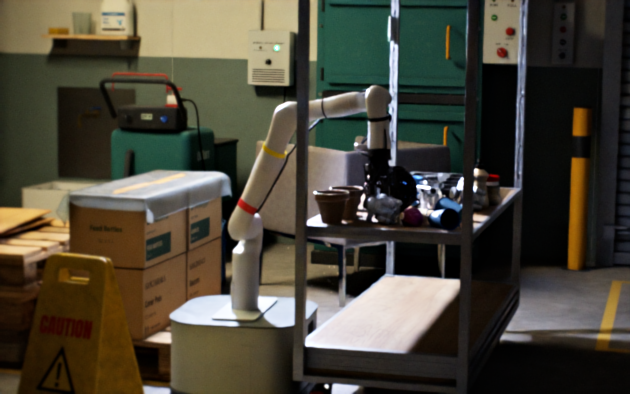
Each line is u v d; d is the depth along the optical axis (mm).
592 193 7124
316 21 7365
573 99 7088
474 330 4269
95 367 3464
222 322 4139
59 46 7641
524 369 4781
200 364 4130
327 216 3993
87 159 7780
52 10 7725
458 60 6620
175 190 4725
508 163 7210
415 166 6002
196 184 4923
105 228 4491
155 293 4594
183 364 4151
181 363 4156
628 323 5604
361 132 6780
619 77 6910
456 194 4340
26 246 4778
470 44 3744
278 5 7405
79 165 7797
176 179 5019
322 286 6287
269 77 7362
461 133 6660
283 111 4098
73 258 3550
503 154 7211
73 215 4514
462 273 3828
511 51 6595
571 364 4870
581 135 6773
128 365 3644
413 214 3967
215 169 6971
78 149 7786
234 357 4112
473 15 3732
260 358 4101
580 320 5644
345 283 5795
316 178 5854
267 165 4160
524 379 4640
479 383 4573
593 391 4500
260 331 4091
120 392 3696
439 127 6683
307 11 3847
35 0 7742
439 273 6255
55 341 3526
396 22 5121
